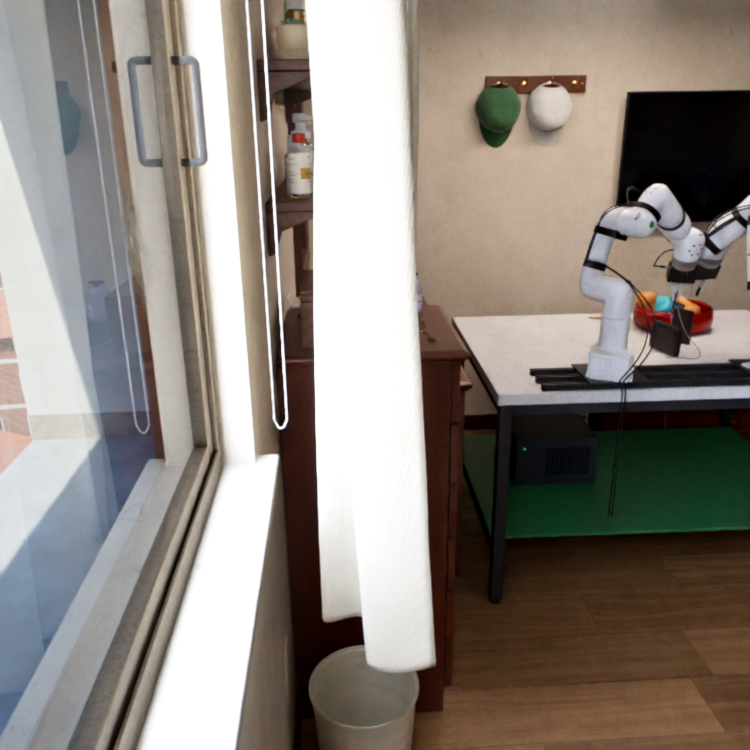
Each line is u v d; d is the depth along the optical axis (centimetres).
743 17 300.7
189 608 76.6
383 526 92.5
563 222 325.5
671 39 302.0
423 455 89.6
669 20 299.4
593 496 245.8
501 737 178.1
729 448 280.1
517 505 240.7
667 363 225.8
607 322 203.0
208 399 103.3
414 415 87.4
